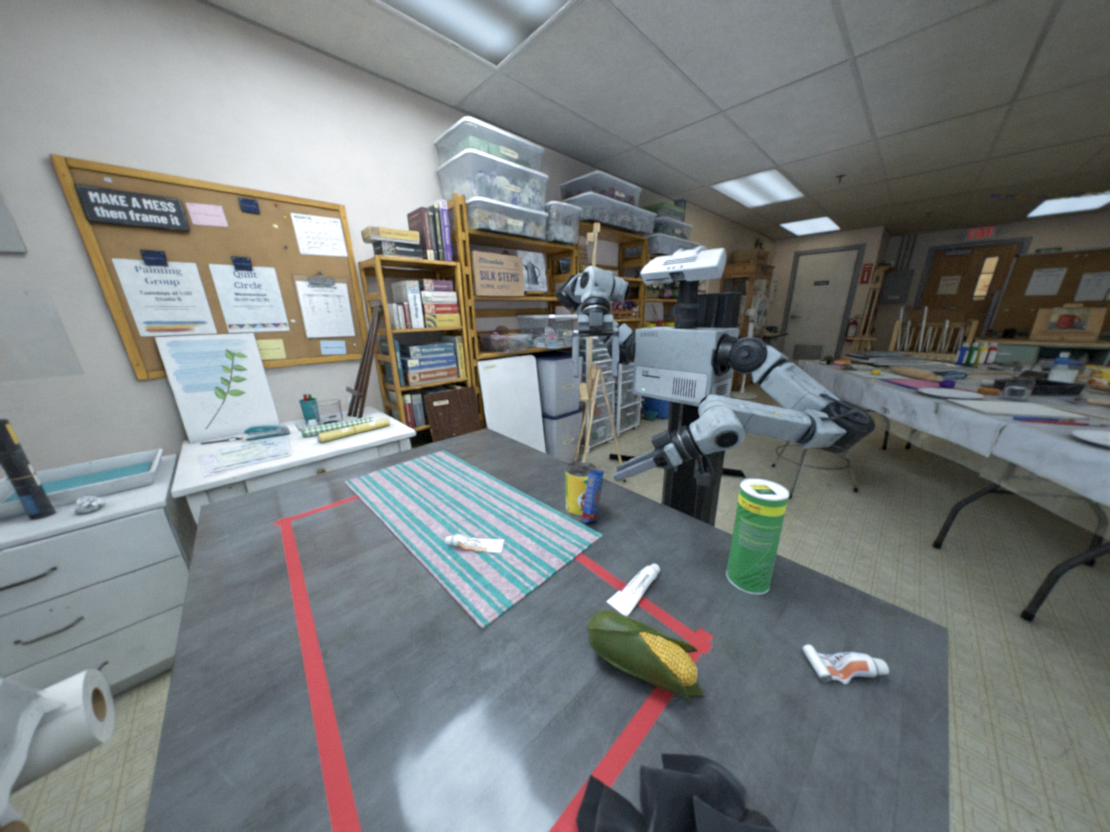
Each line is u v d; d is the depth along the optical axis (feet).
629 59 5.304
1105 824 2.635
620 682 1.415
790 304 20.056
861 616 1.695
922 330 12.808
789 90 6.140
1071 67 5.714
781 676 1.427
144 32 3.974
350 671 1.481
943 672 1.432
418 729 1.270
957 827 2.629
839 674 1.418
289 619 1.742
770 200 12.460
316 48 4.950
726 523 6.366
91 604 3.315
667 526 2.424
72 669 3.315
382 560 2.145
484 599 1.821
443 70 5.451
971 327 11.831
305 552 2.232
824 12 4.541
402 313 5.704
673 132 7.492
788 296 20.003
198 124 4.380
